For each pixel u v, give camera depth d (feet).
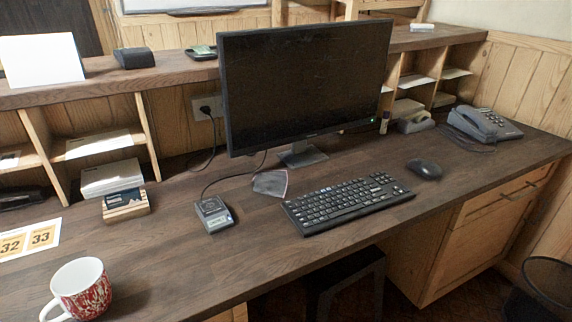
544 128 4.121
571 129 3.873
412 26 4.271
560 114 3.931
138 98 2.672
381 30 3.027
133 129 3.065
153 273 2.217
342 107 3.271
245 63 2.540
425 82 4.281
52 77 2.405
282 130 3.046
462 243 3.896
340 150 3.696
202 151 3.676
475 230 3.891
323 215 2.646
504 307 4.662
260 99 2.766
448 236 3.555
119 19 5.458
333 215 2.639
